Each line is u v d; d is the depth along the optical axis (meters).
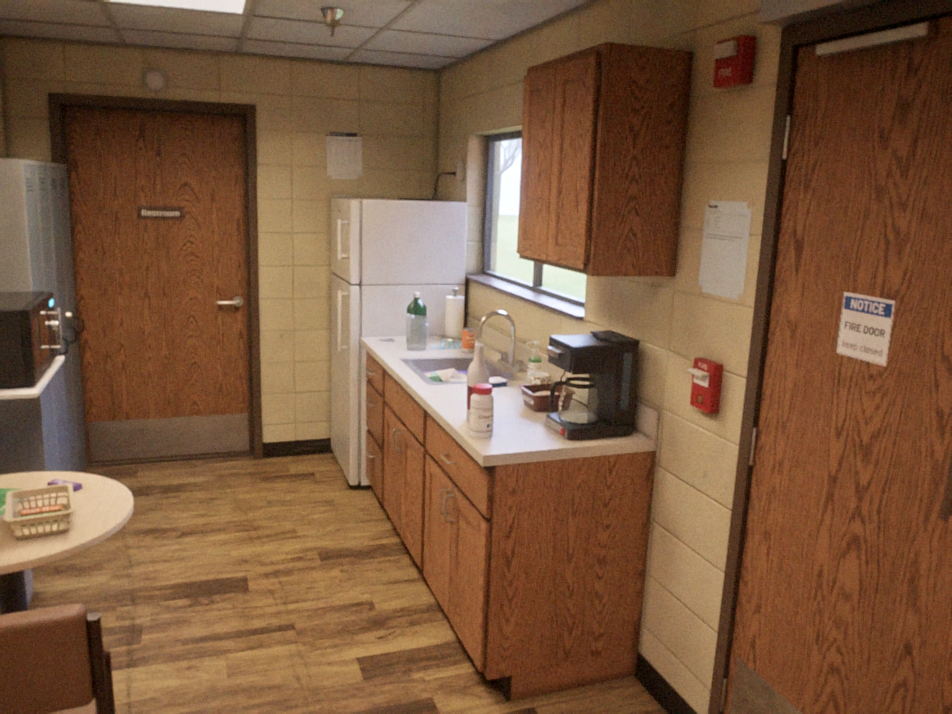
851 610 1.878
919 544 1.689
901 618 1.739
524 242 2.869
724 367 2.309
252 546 3.759
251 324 4.775
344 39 3.937
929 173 1.633
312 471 4.775
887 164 1.734
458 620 2.855
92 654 1.635
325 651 2.931
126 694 2.632
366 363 4.279
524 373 3.570
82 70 4.202
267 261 4.741
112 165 4.451
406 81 4.801
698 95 2.377
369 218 4.188
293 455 5.033
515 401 3.090
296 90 4.596
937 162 1.614
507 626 2.616
